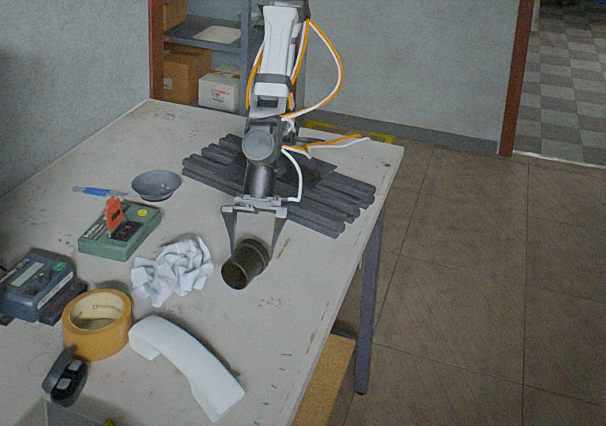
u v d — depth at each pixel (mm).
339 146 1647
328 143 1656
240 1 3450
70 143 1609
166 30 3244
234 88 3202
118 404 910
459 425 1755
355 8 3271
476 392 1861
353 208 1337
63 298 1078
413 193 2851
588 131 3543
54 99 1530
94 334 966
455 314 2155
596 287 2322
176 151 1598
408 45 3236
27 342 1006
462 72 3189
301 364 994
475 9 3096
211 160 1485
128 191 1419
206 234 1289
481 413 1795
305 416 1543
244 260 1132
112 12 1706
